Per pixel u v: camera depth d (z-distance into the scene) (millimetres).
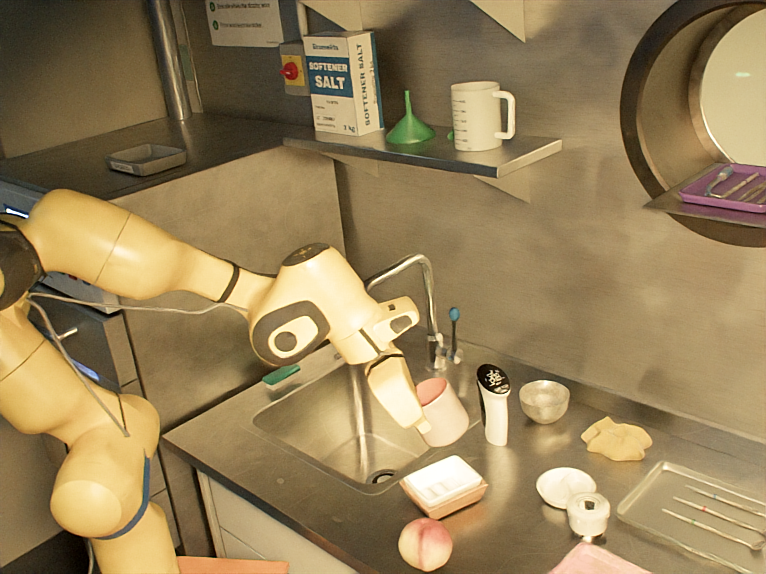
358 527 1410
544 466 1510
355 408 1994
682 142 1454
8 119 2080
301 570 1646
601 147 1459
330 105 1718
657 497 1396
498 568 1287
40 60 2110
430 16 1623
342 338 1162
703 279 1411
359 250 2042
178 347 1743
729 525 1317
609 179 1471
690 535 1306
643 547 1296
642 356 1558
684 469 1440
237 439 1698
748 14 1357
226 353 1839
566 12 1412
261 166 1799
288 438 1860
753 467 1446
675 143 1439
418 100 1725
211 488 1816
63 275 1710
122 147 1971
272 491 1526
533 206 1612
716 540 1290
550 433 1603
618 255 1515
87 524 1068
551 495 1427
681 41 1335
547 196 1580
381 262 1999
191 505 1859
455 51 1610
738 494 1379
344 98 1678
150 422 1224
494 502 1433
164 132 2081
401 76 1734
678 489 1409
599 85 1418
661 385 1551
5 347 1065
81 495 1060
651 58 1313
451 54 1620
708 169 1444
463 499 1408
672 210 1276
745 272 1353
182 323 1737
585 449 1544
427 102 1709
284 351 1136
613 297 1556
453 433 1234
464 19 1568
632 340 1561
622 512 1370
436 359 1854
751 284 1353
